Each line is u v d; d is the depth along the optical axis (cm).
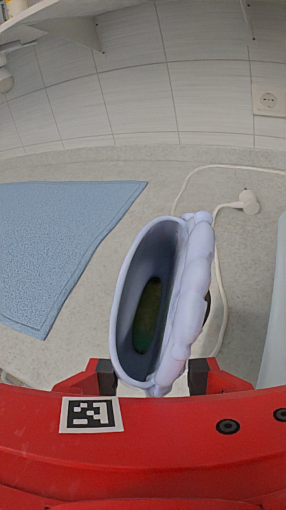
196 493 5.2
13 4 34.6
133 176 71.8
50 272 50.2
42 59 62.0
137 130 72.8
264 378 22.5
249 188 59.7
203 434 7.4
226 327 36.9
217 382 12.3
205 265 8.7
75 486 5.3
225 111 60.2
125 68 59.5
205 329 37.3
